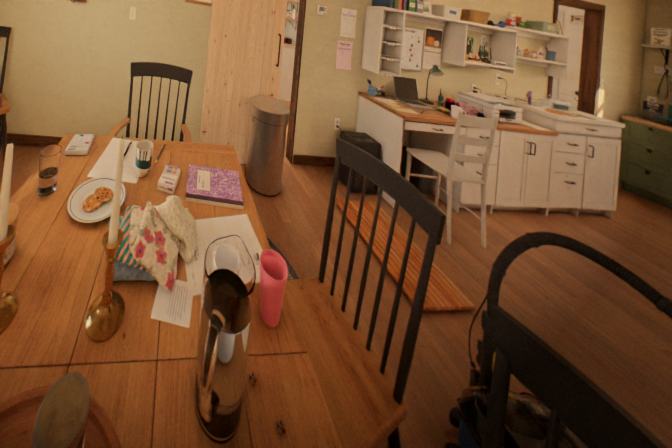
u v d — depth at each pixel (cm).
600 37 346.0
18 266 63.7
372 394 75.6
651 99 351.1
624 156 346.0
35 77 241.5
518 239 91.6
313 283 104.8
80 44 247.5
